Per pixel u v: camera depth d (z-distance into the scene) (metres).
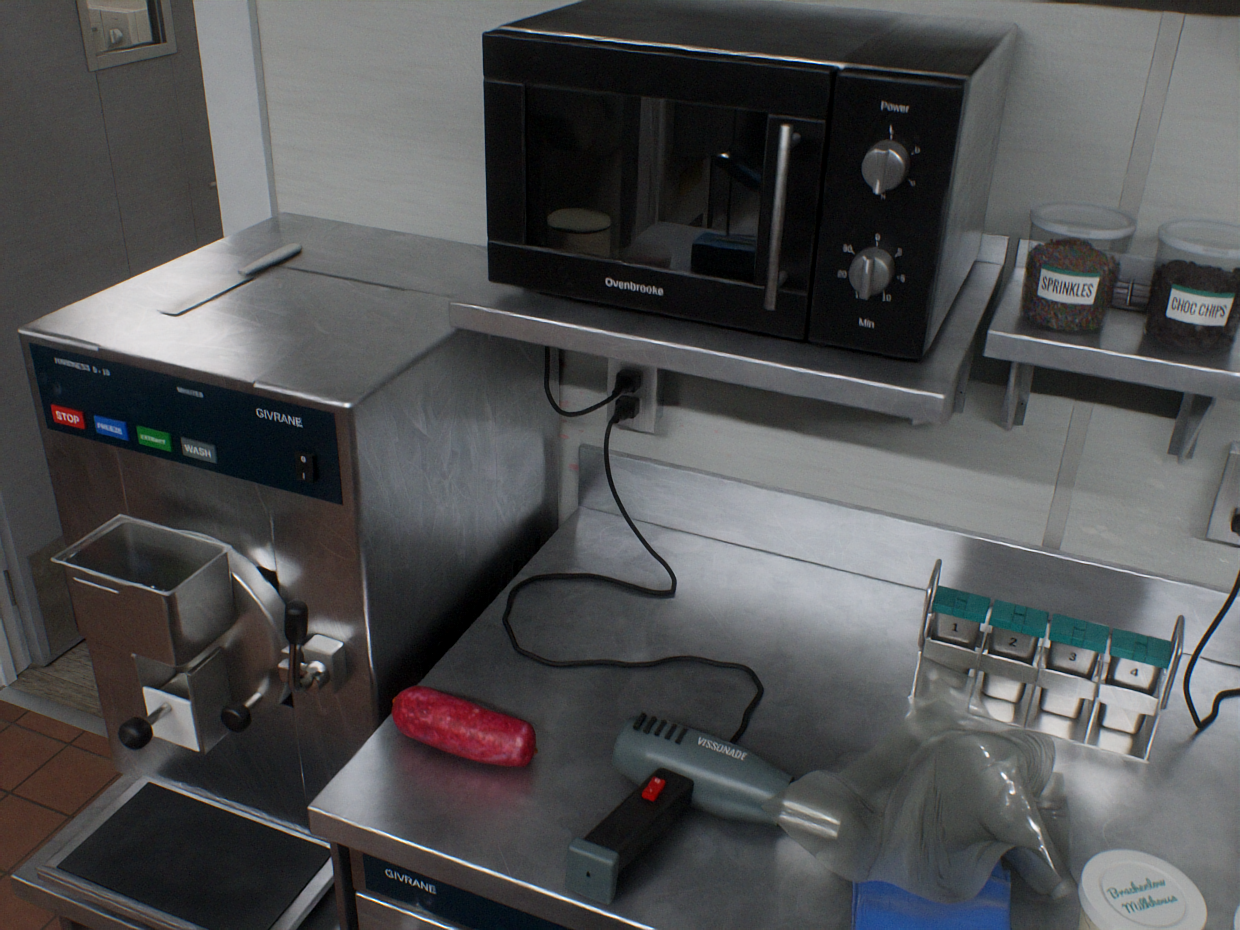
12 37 2.408
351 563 1.352
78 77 2.570
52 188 2.573
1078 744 1.399
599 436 1.782
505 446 1.621
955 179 1.101
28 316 2.591
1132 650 1.359
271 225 1.741
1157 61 1.295
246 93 1.739
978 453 1.567
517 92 1.192
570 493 1.848
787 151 1.071
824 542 1.690
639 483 1.767
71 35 2.531
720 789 1.248
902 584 1.672
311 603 1.405
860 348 1.170
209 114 1.780
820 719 1.423
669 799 1.230
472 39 1.588
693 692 1.459
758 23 1.262
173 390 1.340
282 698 1.456
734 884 1.204
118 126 2.695
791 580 1.673
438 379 1.413
